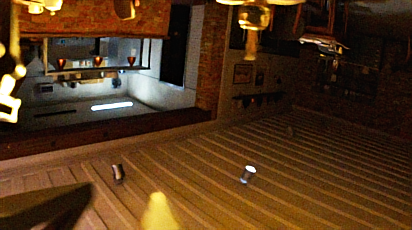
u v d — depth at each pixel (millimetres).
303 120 6580
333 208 2641
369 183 3278
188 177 3222
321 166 3795
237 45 5167
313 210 2607
